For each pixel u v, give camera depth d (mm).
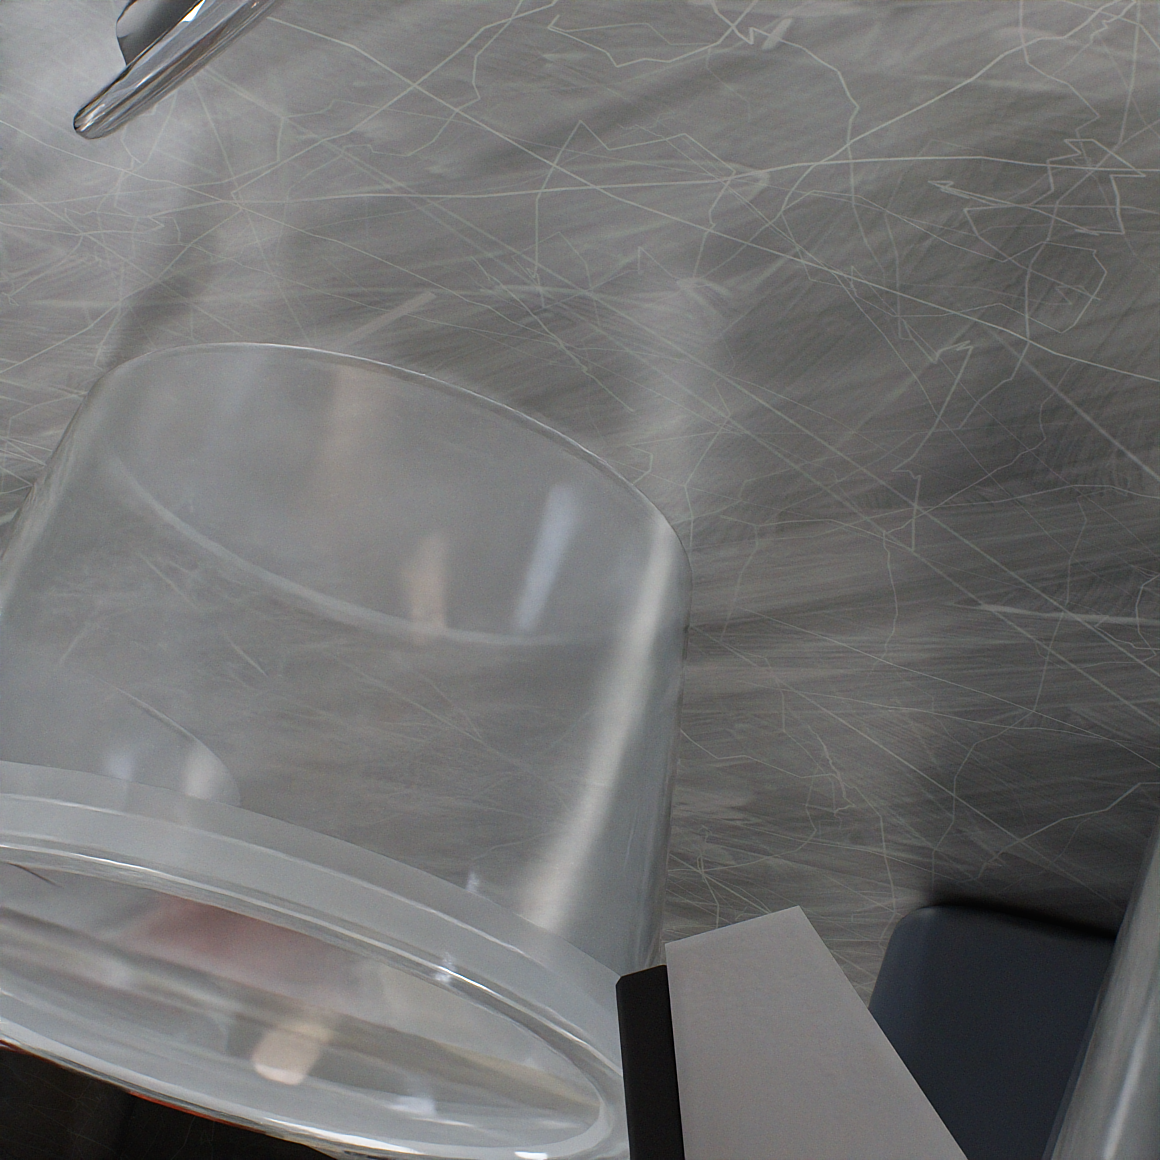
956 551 405
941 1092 500
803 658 449
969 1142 497
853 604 428
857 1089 92
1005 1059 504
